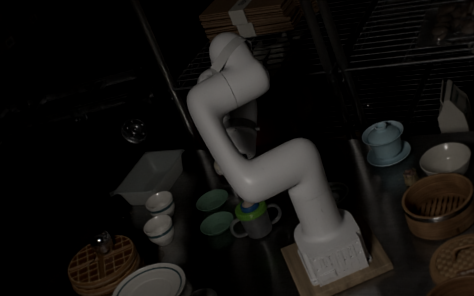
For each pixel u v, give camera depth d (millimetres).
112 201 3989
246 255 1910
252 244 1936
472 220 1714
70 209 4064
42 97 4642
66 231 3904
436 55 2869
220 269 1899
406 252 1729
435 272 1604
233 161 1622
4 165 4750
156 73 4302
